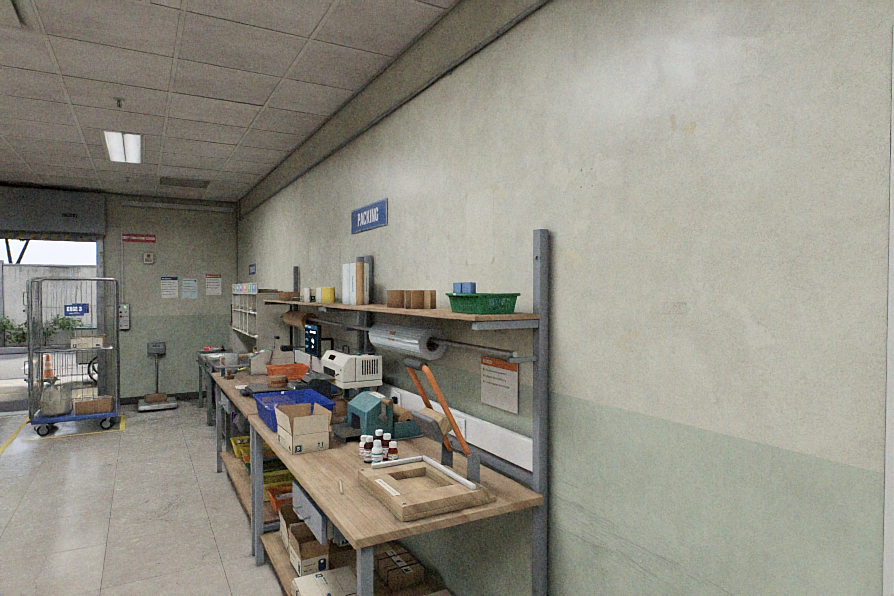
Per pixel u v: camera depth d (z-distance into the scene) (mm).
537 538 1966
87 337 6248
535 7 1996
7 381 9477
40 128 4452
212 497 4186
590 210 1791
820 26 1182
